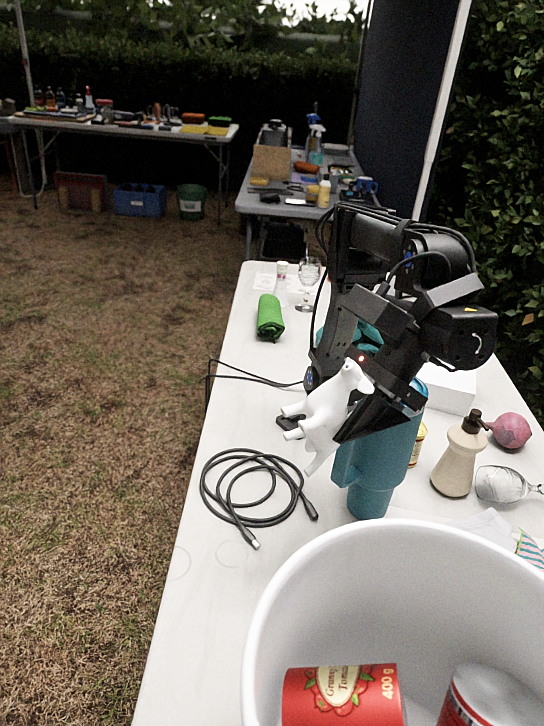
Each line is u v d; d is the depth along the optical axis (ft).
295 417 3.465
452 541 1.637
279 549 2.629
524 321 4.889
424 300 1.855
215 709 1.983
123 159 17.500
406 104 8.716
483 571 1.636
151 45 16.012
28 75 15.033
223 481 3.001
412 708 2.022
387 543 1.680
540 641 1.554
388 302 1.807
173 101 16.497
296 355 4.272
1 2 28.166
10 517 5.610
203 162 17.292
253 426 3.448
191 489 2.930
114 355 8.539
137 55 16.047
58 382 7.779
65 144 17.263
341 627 1.865
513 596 1.596
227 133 13.787
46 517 5.651
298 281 5.594
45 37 15.795
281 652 1.656
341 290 2.764
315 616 1.748
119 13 28.751
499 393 4.017
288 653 1.717
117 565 5.210
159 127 13.341
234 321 4.700
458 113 7.441
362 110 13.921
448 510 2.942
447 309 1.818
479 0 7.442
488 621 1.690
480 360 1.819
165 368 8.329
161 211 15.045
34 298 10.074
